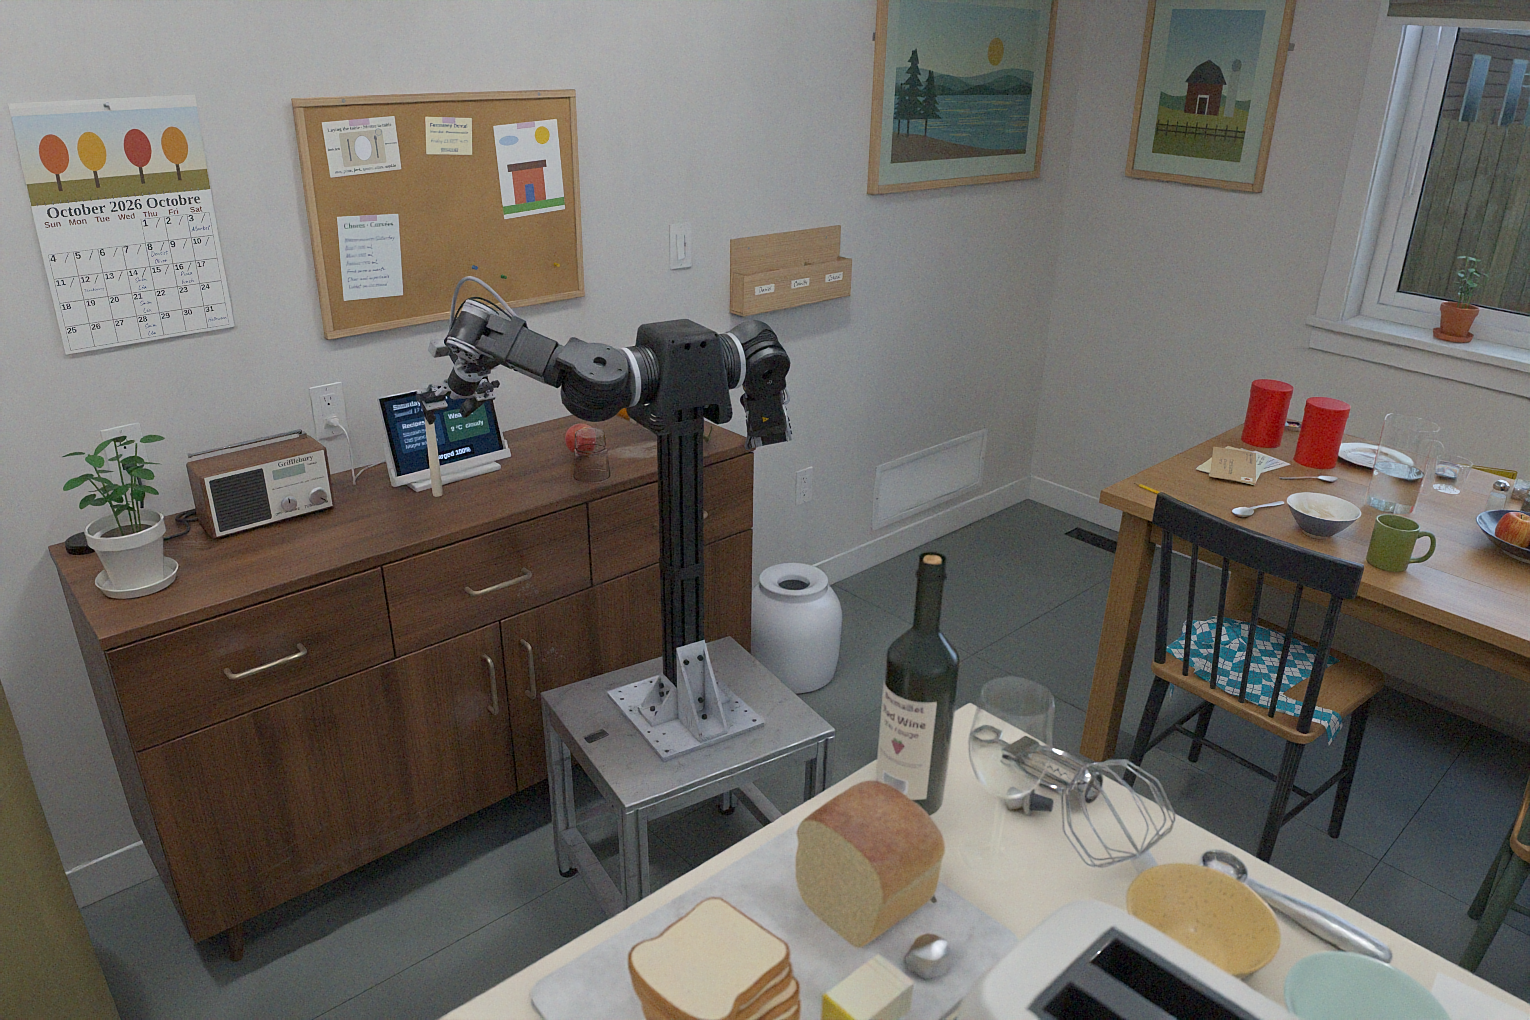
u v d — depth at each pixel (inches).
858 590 138.69
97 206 70.14
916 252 130.60
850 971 36.35
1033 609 134.79
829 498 134.53
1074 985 27.35
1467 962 73.31
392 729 80.29
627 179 98.88
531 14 87.11
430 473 83.58
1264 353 133.45
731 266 110.68
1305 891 40.54
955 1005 35.17
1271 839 84.70
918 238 130.00
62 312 70.72
